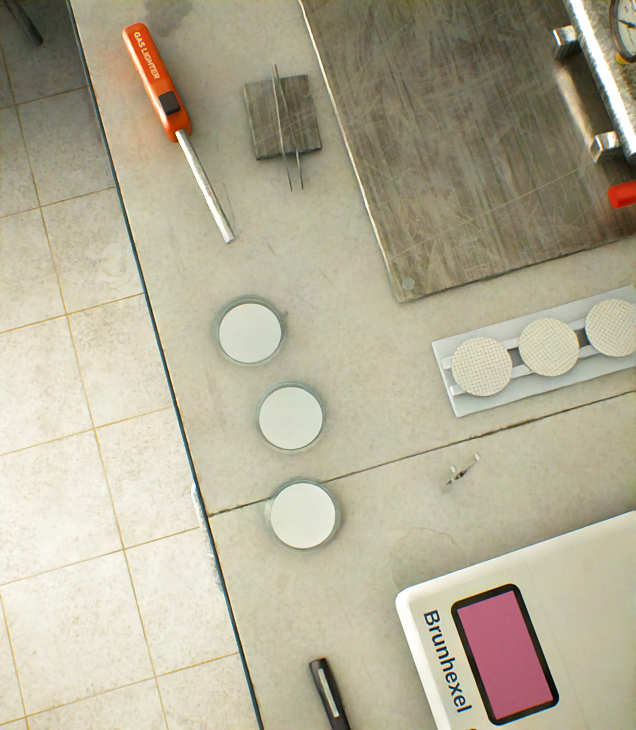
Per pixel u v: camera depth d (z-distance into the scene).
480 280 0.814
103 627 1.601
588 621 0.680
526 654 0.674
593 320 0.792
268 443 0.774
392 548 0.761
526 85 0.850
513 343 0.789
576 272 0.815
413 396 0.790
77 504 1.650
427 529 0.765
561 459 0.778
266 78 0.859
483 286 0.812
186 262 0.818
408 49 0.859
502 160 0.833
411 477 0.775
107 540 1.635
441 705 0.669
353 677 0.738
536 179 0.829
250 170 0.838
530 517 0.767
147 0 0.878
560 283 0.813
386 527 0.765
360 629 0.747
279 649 0.743
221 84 0.858
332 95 0.848
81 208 1.778
